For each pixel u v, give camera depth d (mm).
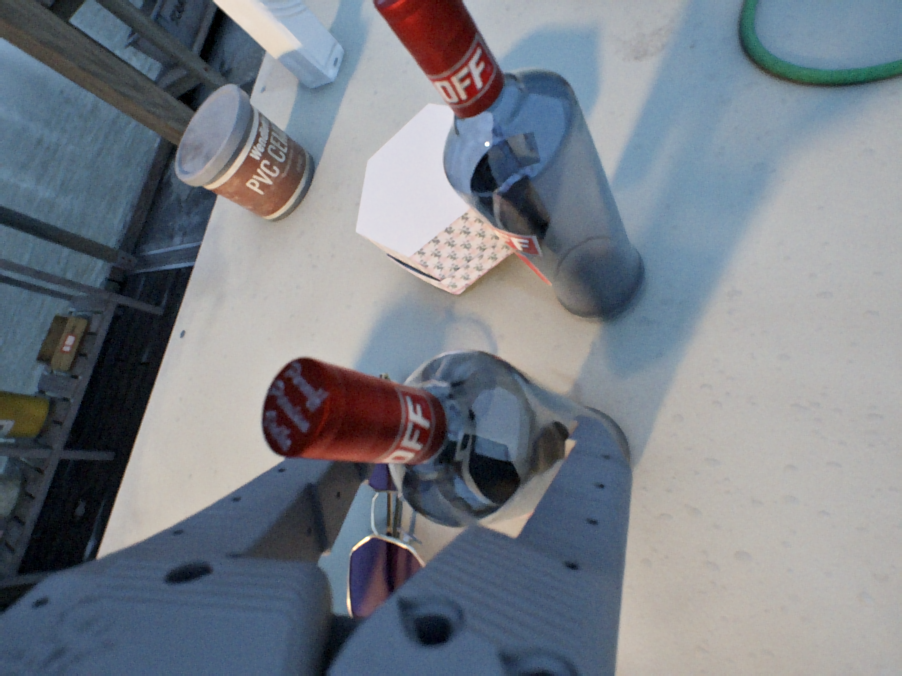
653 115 215
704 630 148
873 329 147
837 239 160
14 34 954
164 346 2303
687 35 218
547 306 216
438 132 214
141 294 2671
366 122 349
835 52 179
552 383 203
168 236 2707
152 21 2418
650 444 174
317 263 329
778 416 154
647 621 158
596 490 73
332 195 345
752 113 190
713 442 163
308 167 364
